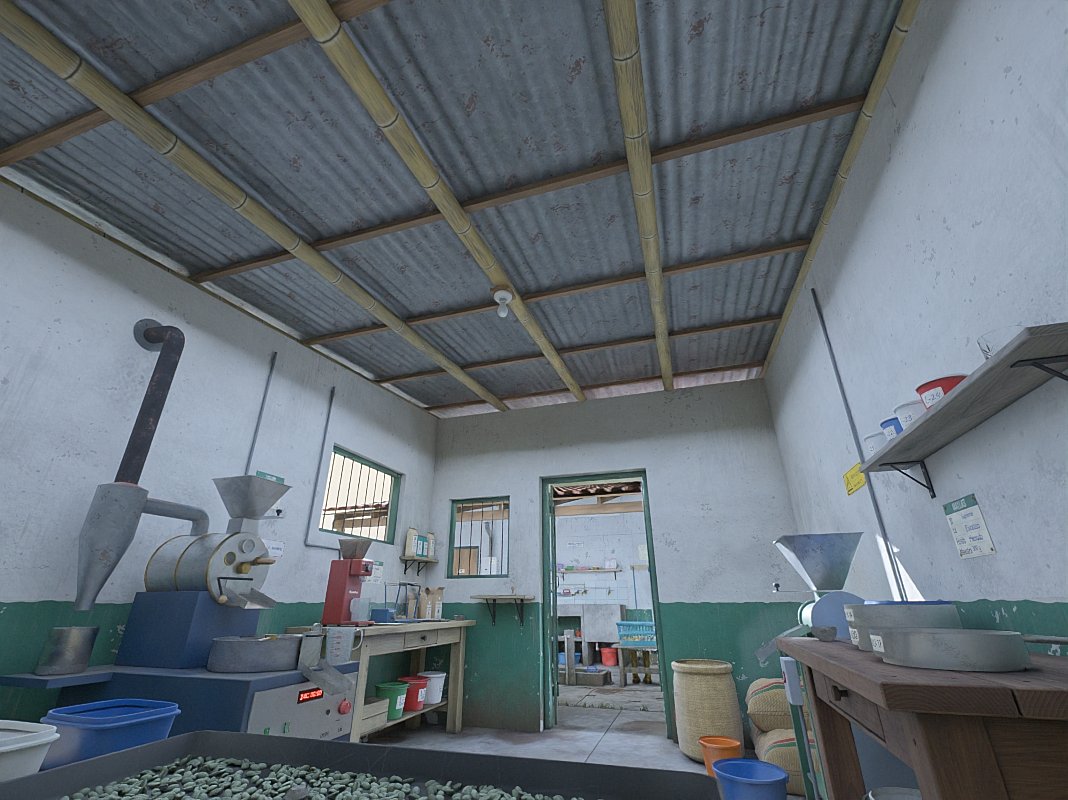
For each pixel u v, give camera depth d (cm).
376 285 284.2
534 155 195.2
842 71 164.2
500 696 386.1
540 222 233.2
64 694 177.6
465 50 153.9
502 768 40.4
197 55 153.1
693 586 372.3
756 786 191.7
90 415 205.3
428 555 438.3
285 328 331.4
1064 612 109.4
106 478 208.1
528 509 439.2
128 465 197.8
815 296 250.4
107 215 222.7
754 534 372.7
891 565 196.9
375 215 226.3
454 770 41.4
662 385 460.5
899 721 86.1
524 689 382.4
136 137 182.2
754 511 378.9
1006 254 112.9
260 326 298.6
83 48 150.7
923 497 166.7
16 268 187.6
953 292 134.9
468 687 396.5
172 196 210.5
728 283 292.5
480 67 160.3
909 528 180.1
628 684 587.1
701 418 420.6
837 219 210.2
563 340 360.0
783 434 368.4
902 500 182.9
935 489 158.1
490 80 165.3
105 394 211.8
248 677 160.2
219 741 48.3
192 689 161.2
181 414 243.5
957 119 123.9
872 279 184.0
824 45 155.4
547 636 401.5
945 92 127.2
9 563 175.1
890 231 165.6
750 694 287.7
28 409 185.8
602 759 303.5
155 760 44.9
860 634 121.2
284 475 302.0
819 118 177.2
